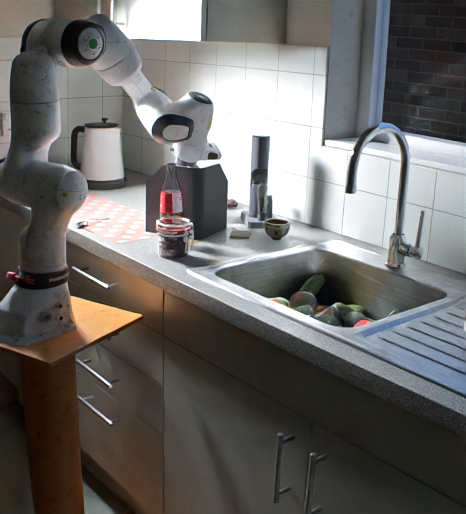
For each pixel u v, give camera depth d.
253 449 1.612
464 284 1.701
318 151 2.104
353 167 1.615
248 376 1.581
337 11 1.992
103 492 2.366
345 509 1.410
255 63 2.244
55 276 1.671
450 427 1.129
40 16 2.567
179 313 1.749
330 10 1.982
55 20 1.566
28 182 1.593
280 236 1.987
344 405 1.366
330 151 2.067
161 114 1.860
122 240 1.945
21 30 2.536
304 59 2.082
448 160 1.839
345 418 1.370
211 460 1.752
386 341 1.381
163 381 1.865
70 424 1.797
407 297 1.740
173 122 1.860
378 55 2.070
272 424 1.544
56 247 1.657
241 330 1.573
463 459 1.167
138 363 1.945
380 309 1.808
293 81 2.132
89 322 1.757
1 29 2.488
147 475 2.020
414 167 1.850
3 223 2.539
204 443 1.762
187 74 2.521
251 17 2.034
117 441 2.127
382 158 1.937
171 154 2.674
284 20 2.112
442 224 1.813
